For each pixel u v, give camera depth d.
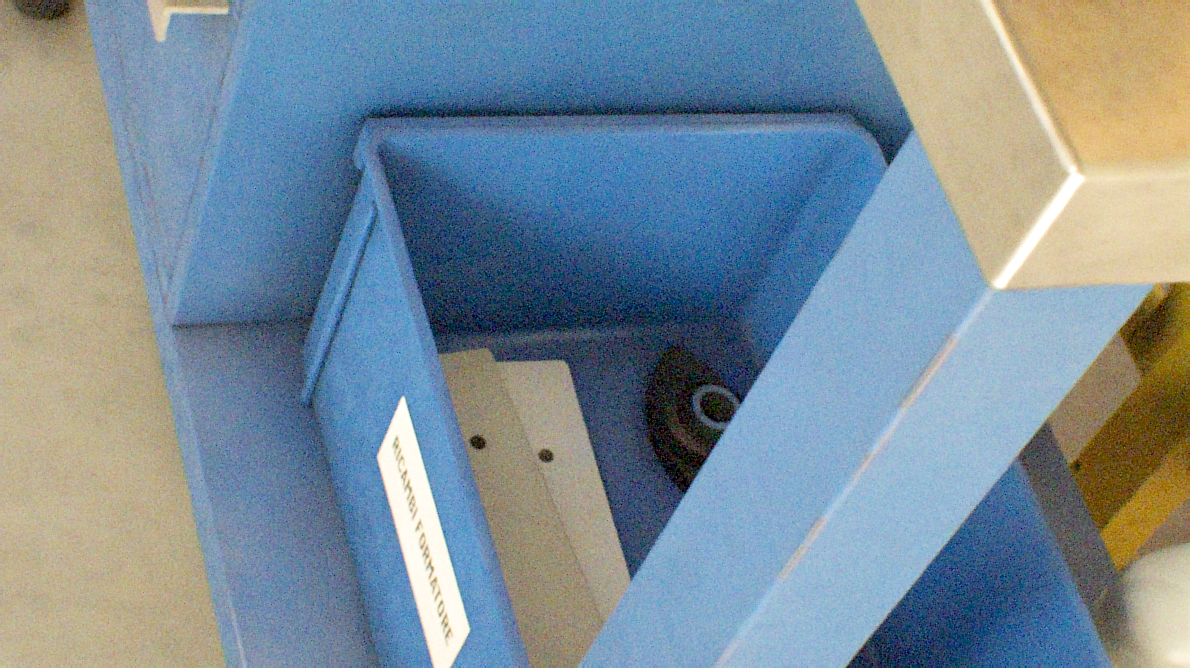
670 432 1.164
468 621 0.934
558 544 1.093
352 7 0.974
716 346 1.237
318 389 1.115
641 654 0.617
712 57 1.077
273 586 1.062
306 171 1.059
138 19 1.161
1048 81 0.379
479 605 0.921
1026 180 0.380
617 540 1.121
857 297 0.500
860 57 1.112
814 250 1.181
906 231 0.480
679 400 1.178
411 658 1.004
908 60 0.412
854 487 0.510
